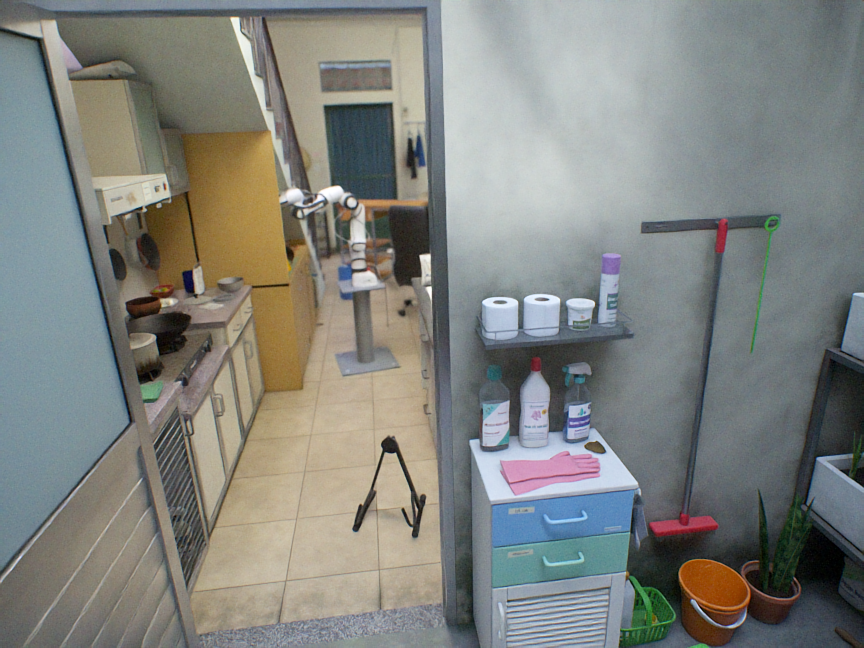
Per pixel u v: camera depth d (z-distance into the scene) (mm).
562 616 1729
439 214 1596
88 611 1330
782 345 1887
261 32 3644
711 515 2093
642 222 1677
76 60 2871
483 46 1467
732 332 1846
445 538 1973
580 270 1707
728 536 2139
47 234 1266
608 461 1697
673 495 2039
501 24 1455
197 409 2511
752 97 1600
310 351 4806
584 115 1557
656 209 1673
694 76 1560
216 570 2416
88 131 2703
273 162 3560
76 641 1275
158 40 2728
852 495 1873
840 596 2176
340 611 2187
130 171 2784
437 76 1477
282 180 4077
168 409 2150
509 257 1665
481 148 1551
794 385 1947
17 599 1079
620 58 1520
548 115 1545
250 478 3056
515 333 1624
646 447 1954
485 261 1659
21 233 1176
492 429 1732
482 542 1754
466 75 1485
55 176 1310
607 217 1662
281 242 3729
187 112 3257
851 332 1831
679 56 1537
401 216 5084
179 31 2688
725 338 1850
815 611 2114
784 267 1791
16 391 1132
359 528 2641
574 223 1656
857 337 1809
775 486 2086
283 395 4014
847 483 1890
